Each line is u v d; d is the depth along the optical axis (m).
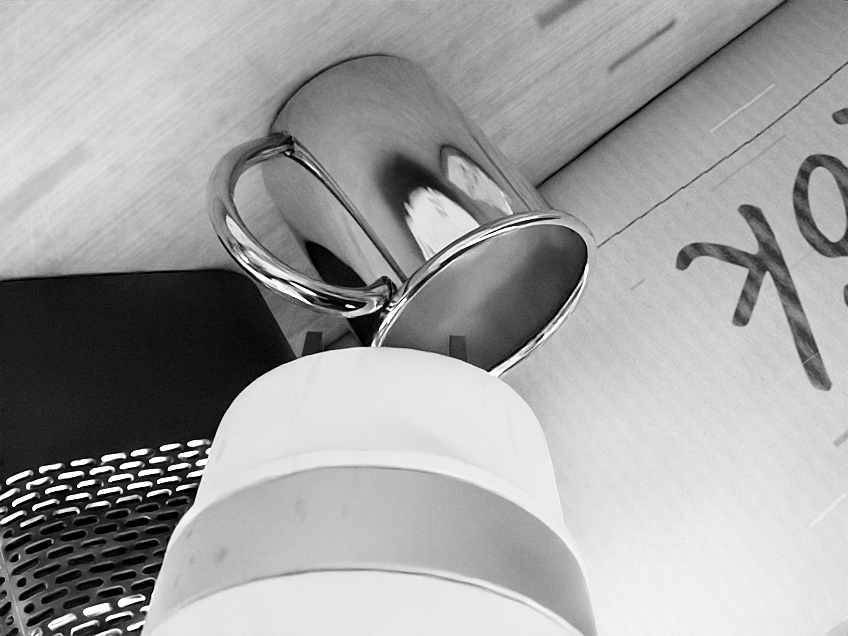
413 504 0.112
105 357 0.267
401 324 0.304
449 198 0.237
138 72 0.243
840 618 0.276
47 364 0.254
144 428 0.253
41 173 0.251
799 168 0.349
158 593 0.118
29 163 0.245
